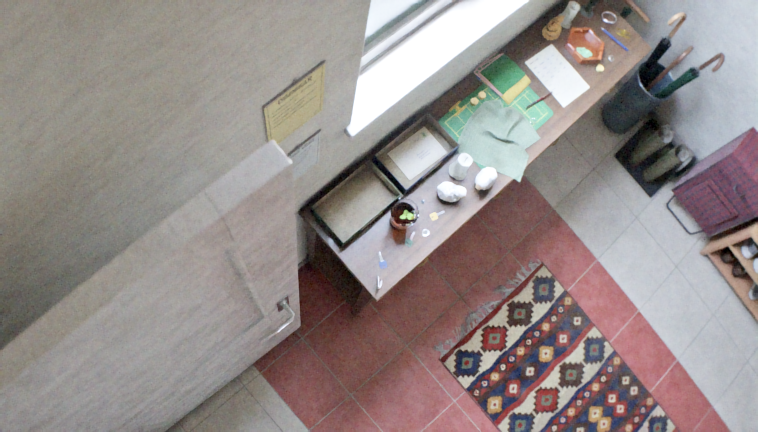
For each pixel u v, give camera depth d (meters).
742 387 2.656
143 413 1.711
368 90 1.590
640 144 2.830
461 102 2.012
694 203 2.632
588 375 2.681
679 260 2.794
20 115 0.643
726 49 2.227
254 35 0.873
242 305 1.398
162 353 1.228
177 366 1.477
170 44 0.745
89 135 0.782
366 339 2.733
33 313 1.104
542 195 2.866
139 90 0.782
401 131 1.993
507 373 2.689
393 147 1.979
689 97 2.612
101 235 1.059
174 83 0.830
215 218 0.758
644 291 2.764
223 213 0.759
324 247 2.623
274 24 0.886
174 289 0.876
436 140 1.980
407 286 2.779
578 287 2.772
